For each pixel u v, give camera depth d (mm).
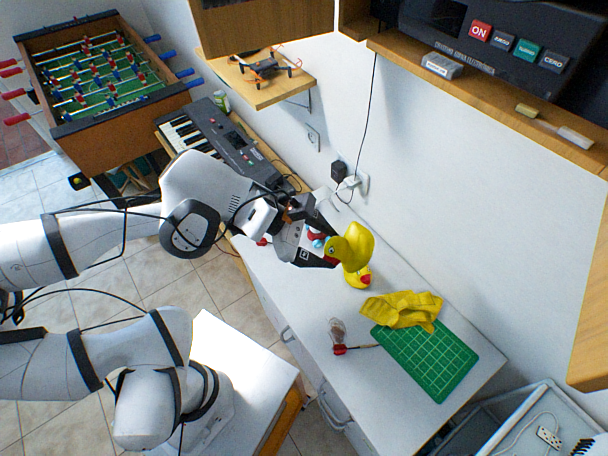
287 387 908
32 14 1970
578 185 498
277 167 1412
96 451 1441
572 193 511
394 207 939
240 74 962
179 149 1400
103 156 1554
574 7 369
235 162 1316
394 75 689
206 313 1042
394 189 895
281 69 925
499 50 453
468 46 485
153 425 545
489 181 626
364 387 824
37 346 552
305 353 1065
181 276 1930
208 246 537
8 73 1841
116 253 2043
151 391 563
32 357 535
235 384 917
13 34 1979
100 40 2153
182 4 1565
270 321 1674
